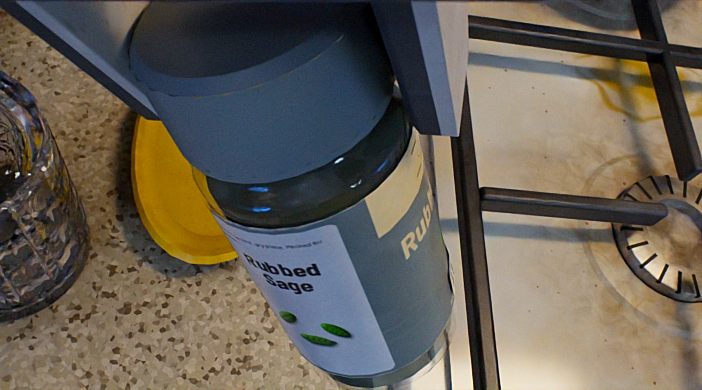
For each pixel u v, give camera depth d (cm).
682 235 44.0
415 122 12.1
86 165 37.0
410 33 8.9
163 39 11.2
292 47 10.0
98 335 33.0
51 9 10.0
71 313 33.3
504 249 41.1
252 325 34.8
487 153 44.2
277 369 34.0
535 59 48.9
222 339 34.1
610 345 39.5
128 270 34.8
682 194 44.3
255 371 33.7
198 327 34.2
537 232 42.1
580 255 42.0
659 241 43.4
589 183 44.5
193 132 10.9
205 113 10.4
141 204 34.7
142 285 34.6
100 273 34.5
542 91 47.6
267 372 33.8
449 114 11.4
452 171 43.0
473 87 46.5
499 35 44.2
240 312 35.0
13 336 32.3
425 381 34.8
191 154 11.7
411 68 9.9
